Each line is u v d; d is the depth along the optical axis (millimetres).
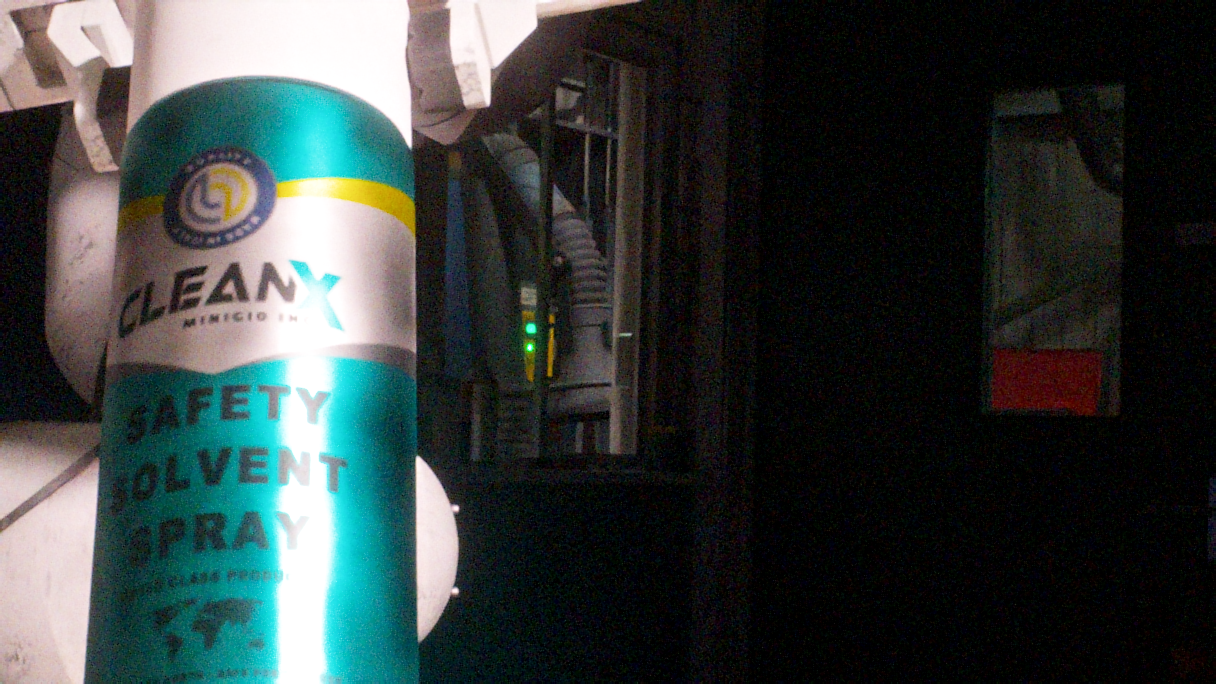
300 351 402
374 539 394
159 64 443
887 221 4183
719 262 4262
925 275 4130
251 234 412
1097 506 3910
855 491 4184
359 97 441
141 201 427
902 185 4170
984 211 4067
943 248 4113
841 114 4254
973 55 4104
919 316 4132
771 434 4296
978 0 4105
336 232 419
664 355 4271
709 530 4236
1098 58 3963
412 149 3579
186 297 407
